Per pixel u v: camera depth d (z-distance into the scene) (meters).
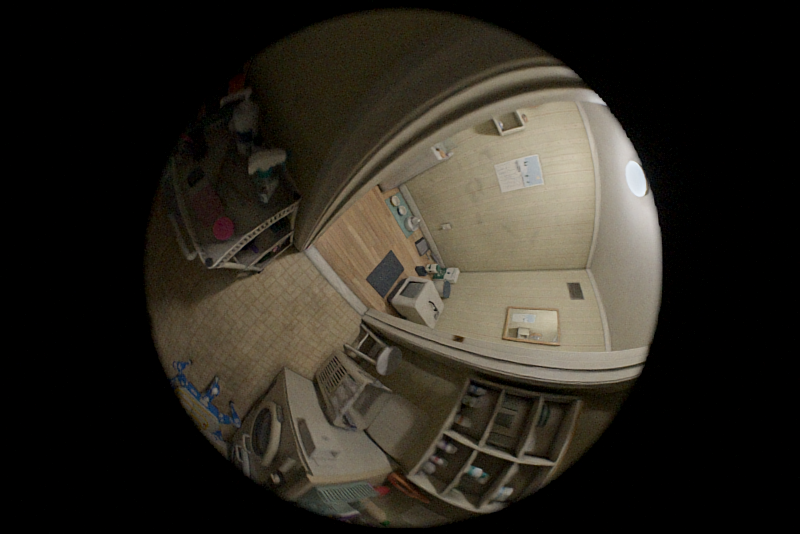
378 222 1.455
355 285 1.252
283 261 0.821
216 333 0.400
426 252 1.971
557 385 0.247
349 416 0.655
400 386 0.871
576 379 0.191
